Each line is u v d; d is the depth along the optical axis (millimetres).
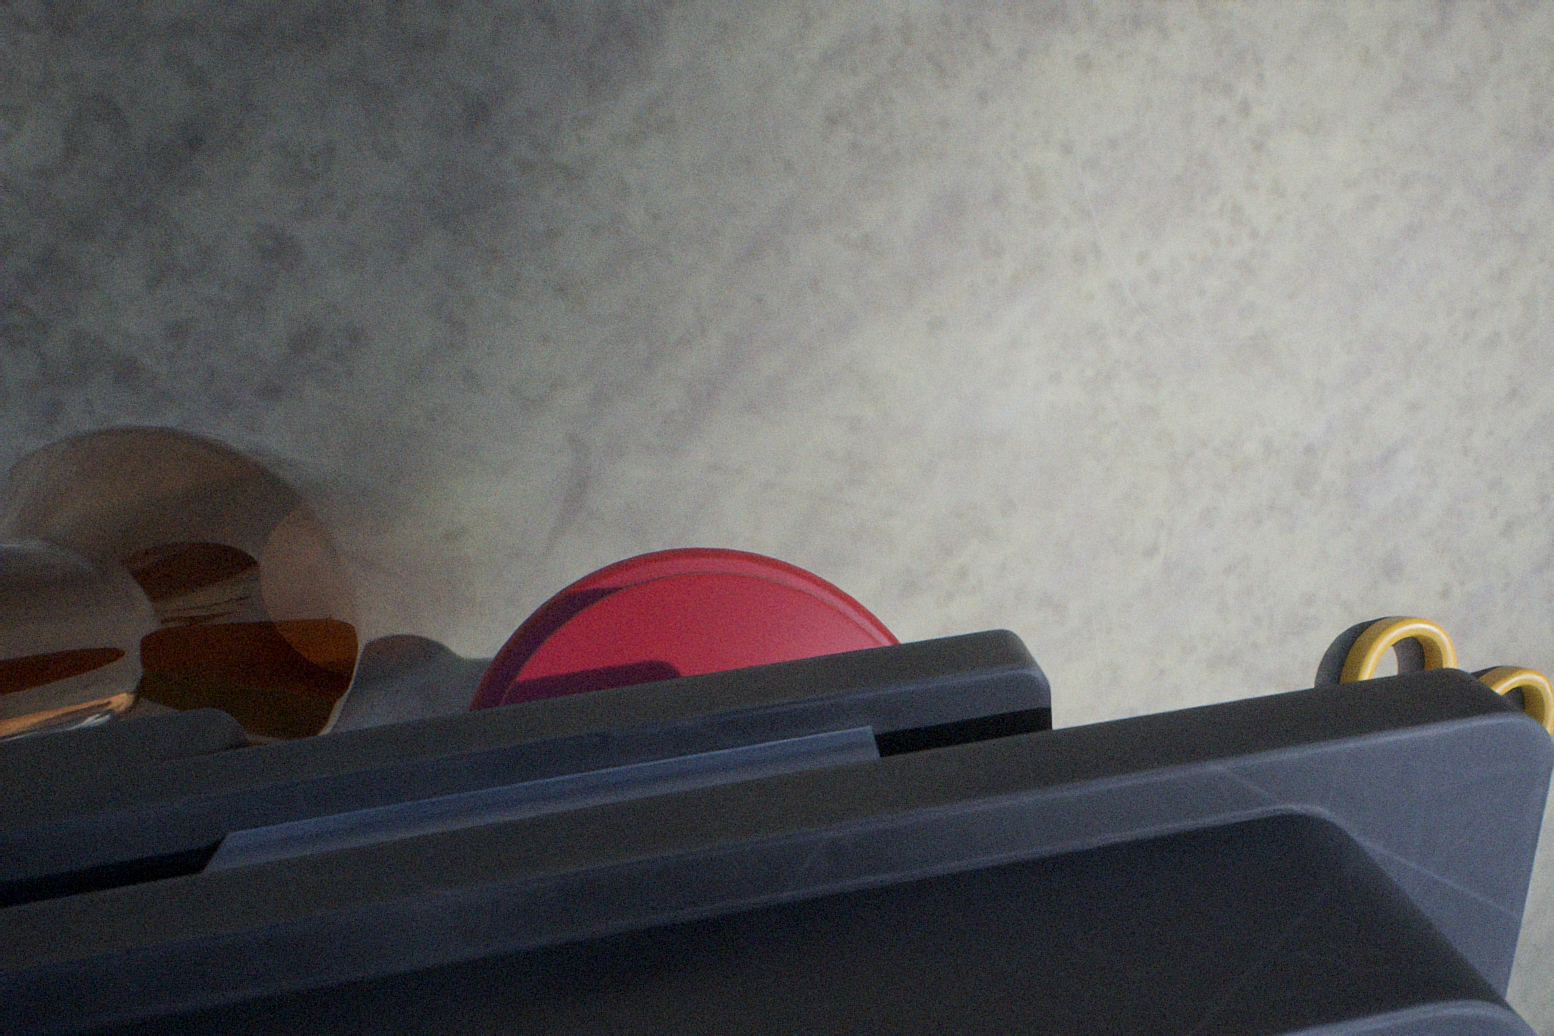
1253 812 66
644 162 291
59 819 69
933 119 302
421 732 75
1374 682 70
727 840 60
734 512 320
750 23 286
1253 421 344
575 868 59
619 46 282
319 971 59
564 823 63
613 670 110
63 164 264
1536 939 423
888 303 313
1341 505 358
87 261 270
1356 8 316
